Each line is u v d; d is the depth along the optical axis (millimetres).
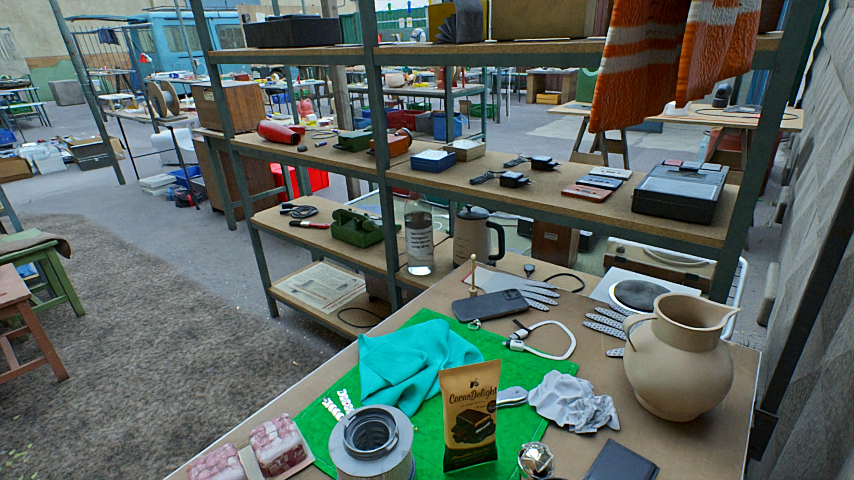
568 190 1043
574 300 921
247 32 1667
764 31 783
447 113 1467
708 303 614
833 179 1198
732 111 2643
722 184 903
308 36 1472
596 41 839
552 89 8793
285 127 1677
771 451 1039
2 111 7409
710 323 617
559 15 983
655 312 609
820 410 730
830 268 524
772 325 1743
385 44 1317
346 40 11839
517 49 902
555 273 1406
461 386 502
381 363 736
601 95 269
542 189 1085
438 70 4115
